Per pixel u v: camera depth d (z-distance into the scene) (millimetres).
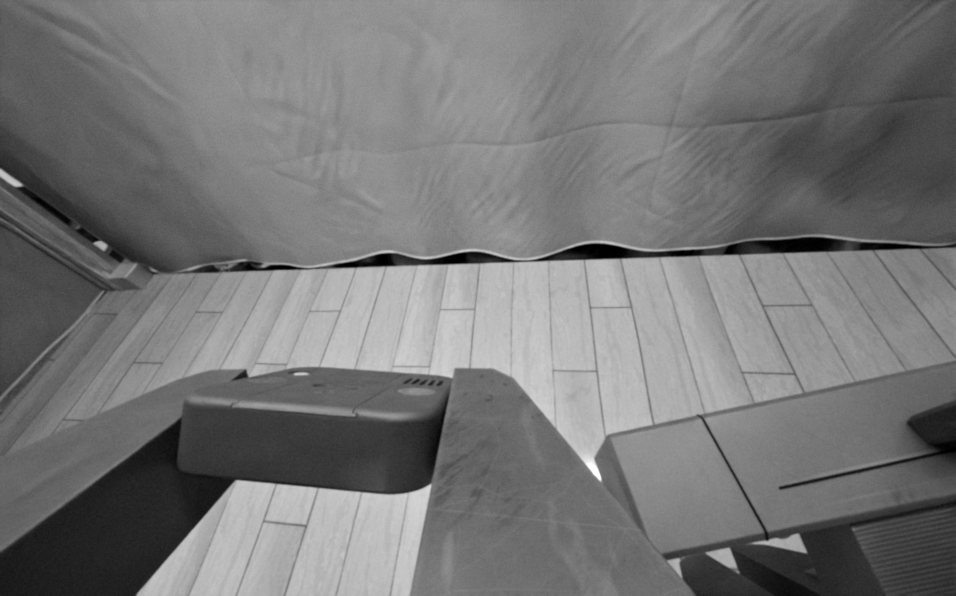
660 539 86
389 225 569
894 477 86
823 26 309
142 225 598
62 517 55
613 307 494
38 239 569
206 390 76
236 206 550
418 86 389
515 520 50
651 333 463
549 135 415
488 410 75
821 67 334
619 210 509
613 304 497
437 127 426
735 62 335
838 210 474
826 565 96
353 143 459
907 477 86
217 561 382
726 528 85
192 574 379
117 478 63
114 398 530
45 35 389
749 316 457
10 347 568
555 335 482
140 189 549
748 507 87
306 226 565
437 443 73
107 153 502
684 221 491
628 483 93
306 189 514
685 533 86
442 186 494
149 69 394
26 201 547
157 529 70
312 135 458
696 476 92
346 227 575
